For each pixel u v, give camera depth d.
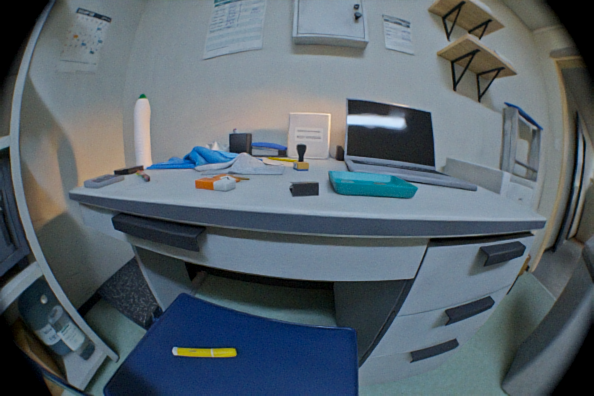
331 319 0.753
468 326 0.255
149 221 0.204
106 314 0.477
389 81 0.599
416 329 0.249
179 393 0.133
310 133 0.625
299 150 0.374
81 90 0.349
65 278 0.328
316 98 0.658
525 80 0.356
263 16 0.531
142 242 0.233
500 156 0.604
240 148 0.642
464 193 0.275
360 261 0.202
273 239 0.202
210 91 0.672
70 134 0.370
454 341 0.264
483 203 0.215
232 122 0.715
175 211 0.186
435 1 0.321
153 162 0.805
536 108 0.394
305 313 0.791
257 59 0.616
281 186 0.254
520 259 0.184
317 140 0.631
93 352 0.210
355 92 0.634
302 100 0.666
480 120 0.572
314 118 0.607
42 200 0.237
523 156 0.557
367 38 0.485
